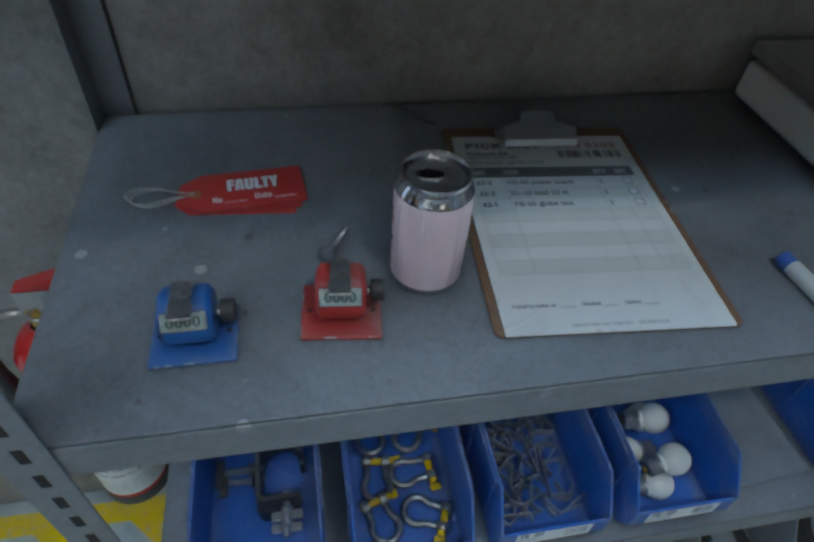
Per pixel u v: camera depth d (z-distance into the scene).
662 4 0.727
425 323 0.507
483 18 0.700
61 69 0.656
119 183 0.611
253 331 0.490
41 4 0.606
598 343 0.503
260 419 0.435
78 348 0.468
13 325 0.926
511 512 0.830
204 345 0.472
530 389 0.470
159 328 0.440
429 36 0.704
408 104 0.753
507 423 0.900
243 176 0.626
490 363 0.482
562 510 0.824
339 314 0.476
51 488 0.442
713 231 0.615
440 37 0.707
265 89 0.716
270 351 0.477
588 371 0.482
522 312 0.517
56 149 0.724
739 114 0.786
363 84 0.734
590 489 0.815
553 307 0.523
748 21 0.765
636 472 0.764
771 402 0.984
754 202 0.654
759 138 0.747
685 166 0.694
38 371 0.451
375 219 0.596
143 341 0.476
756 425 0.945
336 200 0.613
